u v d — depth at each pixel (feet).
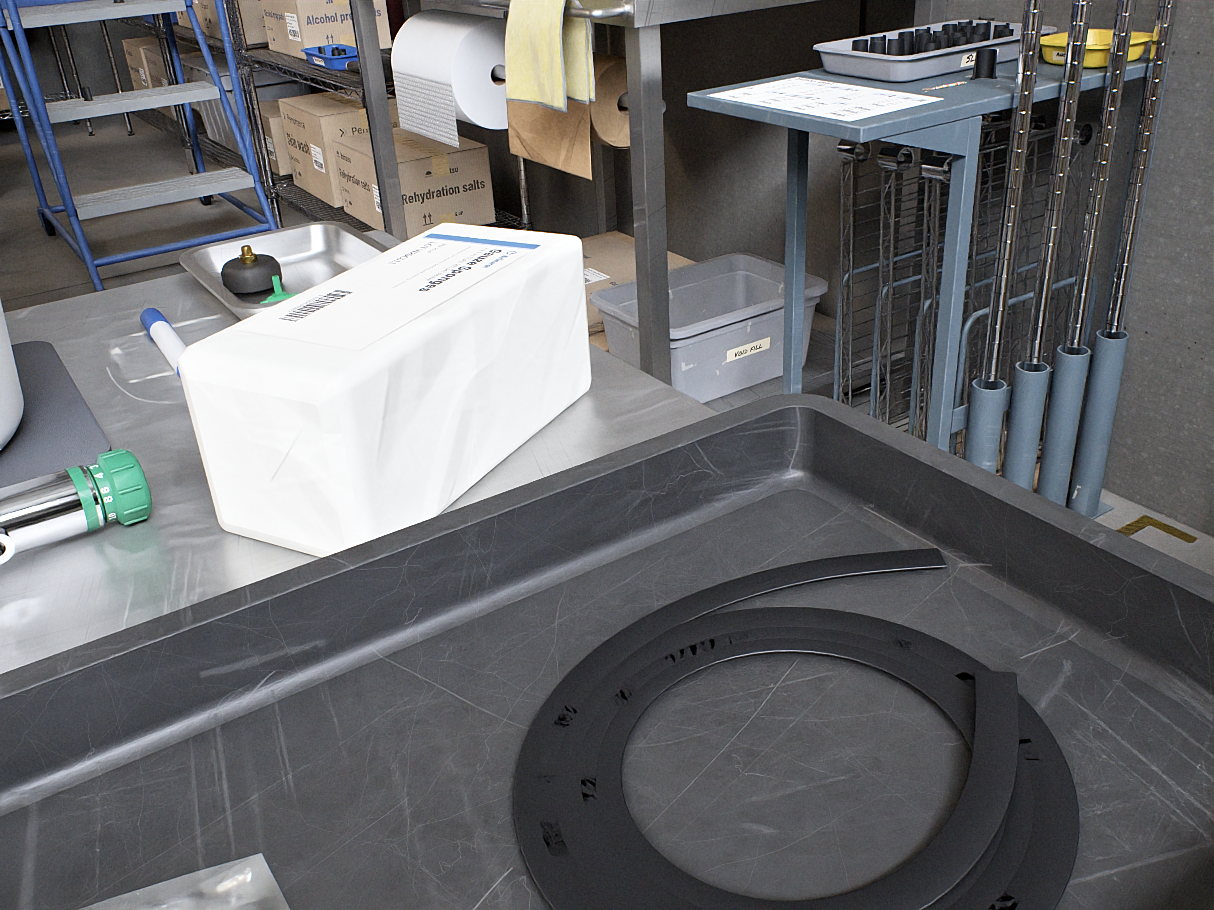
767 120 4.914
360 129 11.072
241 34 11.483
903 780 1.016
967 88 5.040
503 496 1.291
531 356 2.095
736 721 1.098
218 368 1.720
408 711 1.139
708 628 1.218
